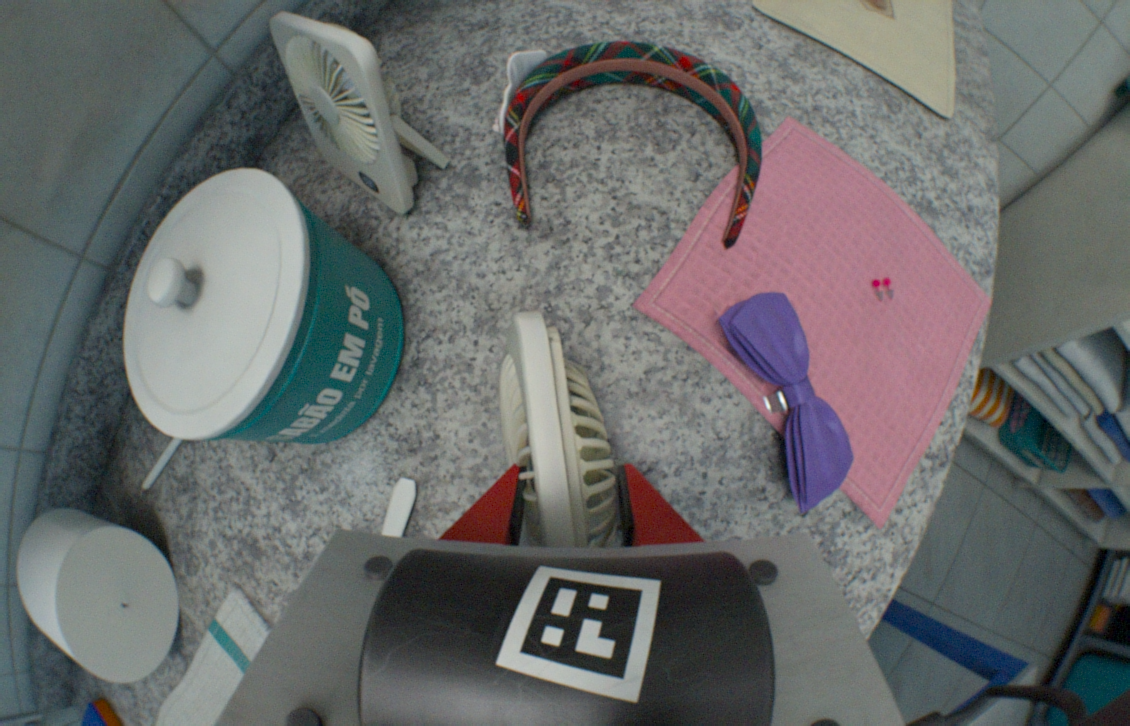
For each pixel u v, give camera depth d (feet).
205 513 0.928
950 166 0.828
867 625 0.638
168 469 0.977
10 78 0.404
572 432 0.441
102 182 0.781
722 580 0.178
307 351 0.619
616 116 0.998
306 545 0.871
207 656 0.810
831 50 0.963
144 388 0.593
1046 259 1.481
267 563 0.873
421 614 0.170
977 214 0.787
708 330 0.846
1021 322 1.636
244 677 0.166
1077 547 2.144
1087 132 1.036
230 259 0.604
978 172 0.808
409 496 0.847
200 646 0.820
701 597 0.169
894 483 0.699
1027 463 2.389
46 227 0.670
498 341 0.912
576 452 0.442
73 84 0.575
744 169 0.844
